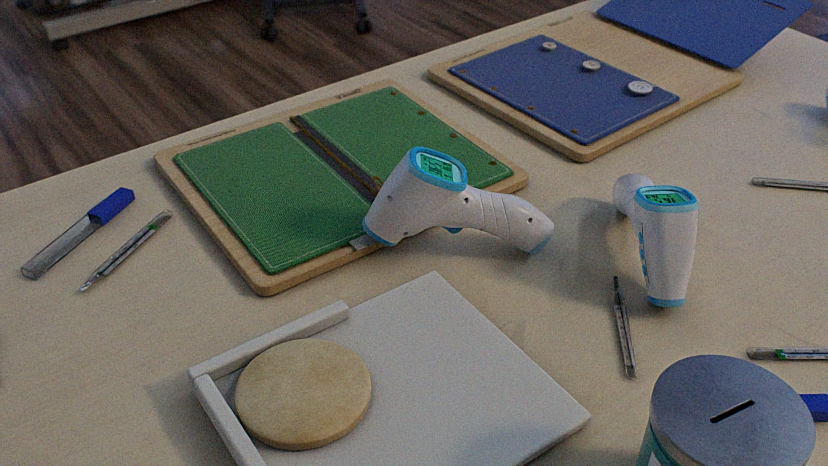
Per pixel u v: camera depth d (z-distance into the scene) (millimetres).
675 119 893
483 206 661
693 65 972
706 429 429
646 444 462
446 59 1015
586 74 943
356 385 548
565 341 619
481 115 900
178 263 694
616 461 530
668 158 829
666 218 606
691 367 465
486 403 552
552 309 648
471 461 514
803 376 590
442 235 725
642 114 867
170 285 671
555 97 898
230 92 2502
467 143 819
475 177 769
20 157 2202
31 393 577
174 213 753
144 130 2317
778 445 421
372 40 2810
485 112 906
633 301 655
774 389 451
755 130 874
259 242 689
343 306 610
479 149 810
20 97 2480
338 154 803
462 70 948
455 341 600
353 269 688
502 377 571
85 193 779
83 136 2291
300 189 753
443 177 645
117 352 610
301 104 921
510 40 1029
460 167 663
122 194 758
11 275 681
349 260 689
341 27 2900
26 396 575
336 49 2752
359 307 629
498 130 874
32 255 703
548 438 529
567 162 823
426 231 730
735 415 437
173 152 813
